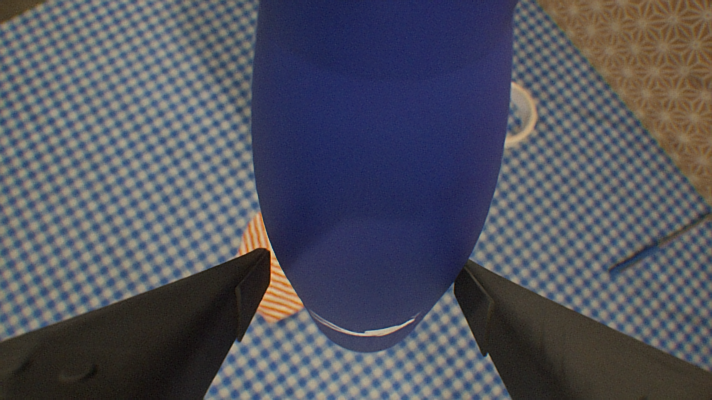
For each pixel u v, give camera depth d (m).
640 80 0.524
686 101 0.487
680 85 0.482
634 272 0.509
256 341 0.454
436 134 0.056
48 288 0.448
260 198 0.092
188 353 0.067
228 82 0.521
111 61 0.514
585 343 0.071
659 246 0.510
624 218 0.525
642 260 0.502
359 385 0.453
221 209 0.484
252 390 0.442
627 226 0.523
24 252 0.454
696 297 0.509
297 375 0.450
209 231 0.477
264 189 0.083
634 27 0.490
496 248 0.501
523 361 0.074
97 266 0.457
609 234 0.518
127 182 0.482
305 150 0.062
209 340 0.076
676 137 0.526
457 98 0.053
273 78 0.058
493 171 0.076
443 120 0.055
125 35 0.524
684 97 0.487
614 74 0.552
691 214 0.535
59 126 0.490
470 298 0.106
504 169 0.526
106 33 0.523
